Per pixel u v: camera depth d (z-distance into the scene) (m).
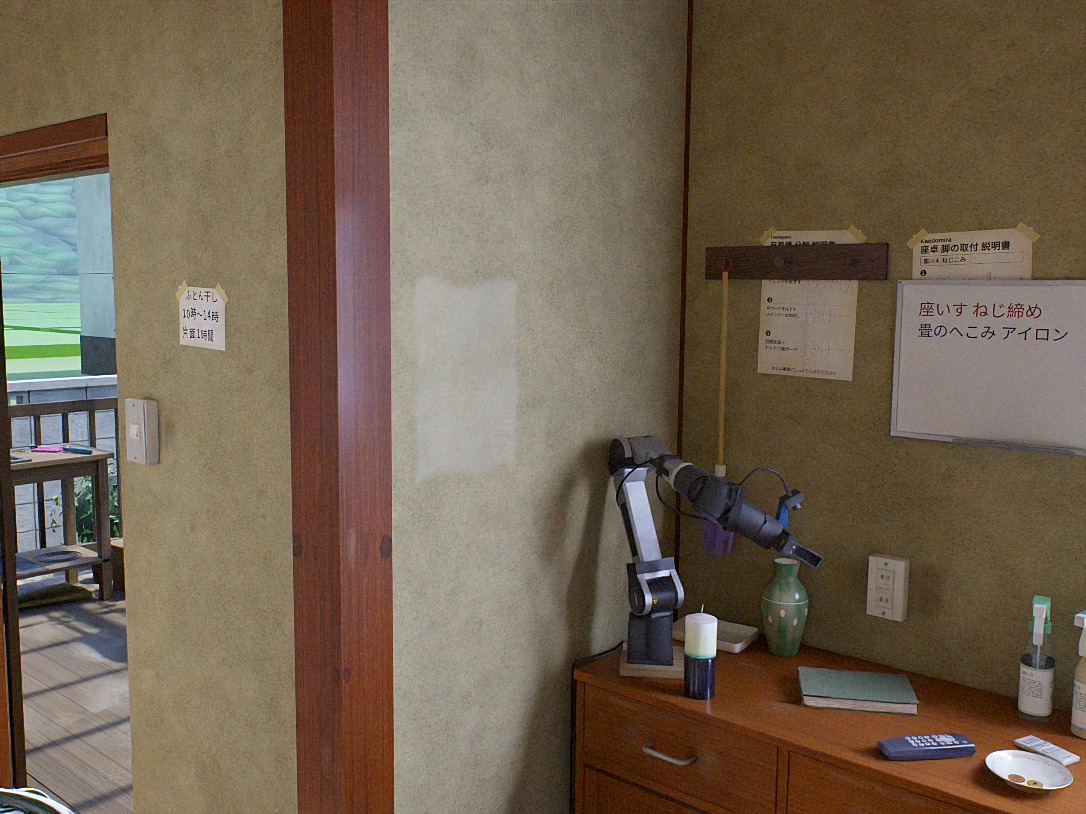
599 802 1.940
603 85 1.952
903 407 1.913
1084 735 1.653
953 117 1.821
